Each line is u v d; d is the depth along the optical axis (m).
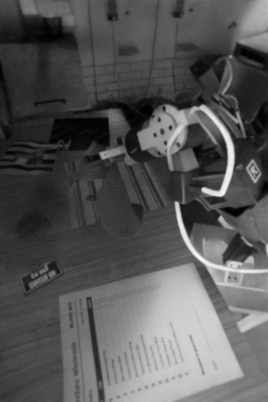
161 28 1.790
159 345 0.398
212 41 1.982
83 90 1.481
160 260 0.506
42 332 0.410
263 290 0.872
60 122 0.881
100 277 0.480
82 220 0.575
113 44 1.779
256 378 0.370
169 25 1.789
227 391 0.359
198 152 0.328
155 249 0.524
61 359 0.383
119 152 0.332
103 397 0.350
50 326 0.417
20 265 0.496
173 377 0.366
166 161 2.120
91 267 0.494
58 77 1.442
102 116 0.917
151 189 0.650
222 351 0.391
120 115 0.924
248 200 0.267
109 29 1.692
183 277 0.480
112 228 0.515
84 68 1.868
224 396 0.355
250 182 0.257
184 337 0.406
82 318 0.426
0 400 0.355
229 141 0.224
